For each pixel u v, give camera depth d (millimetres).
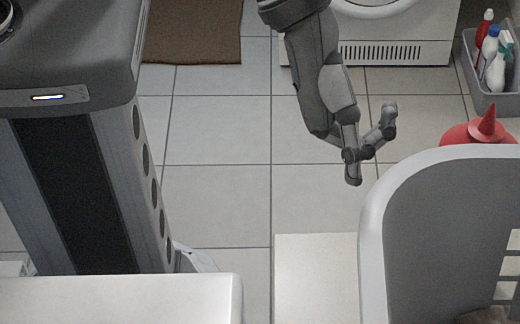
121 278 852
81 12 893
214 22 2581
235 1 2656
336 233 832
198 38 2520
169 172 2128
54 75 834
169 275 859
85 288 840
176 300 835
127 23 891
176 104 2316
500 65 2237
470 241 640
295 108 2328
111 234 1370
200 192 2084
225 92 2362
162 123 2258
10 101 852
